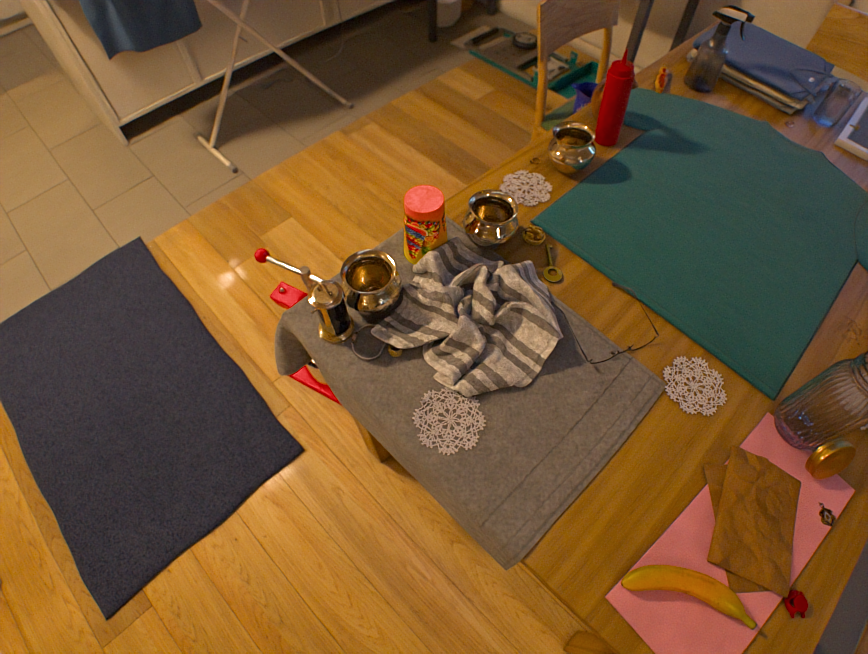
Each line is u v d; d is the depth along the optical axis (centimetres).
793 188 99.0
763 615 57.7
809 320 81.3
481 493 65.6
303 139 217.4
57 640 115.1
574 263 86.8
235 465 140.1
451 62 252.9
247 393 151.7
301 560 128.3
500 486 66.2
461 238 88.8
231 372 155.5
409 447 68.9
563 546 62.5
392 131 220.9
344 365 75.0
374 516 135.0
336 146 214.9
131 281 173.6
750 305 82.6
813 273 86.8
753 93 116.5
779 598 58.7
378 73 246.2
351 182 202.8
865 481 67.1
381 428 72.2
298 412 150.3
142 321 165.1
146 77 203.3
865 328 81.3
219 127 221.9
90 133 220.5
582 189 96.1
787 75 115.0
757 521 62.0
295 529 132.5
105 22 159.6
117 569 123.9
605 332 79.5
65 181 202.9
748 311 81.9
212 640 117.3
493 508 64.5
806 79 115.1
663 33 225.1
